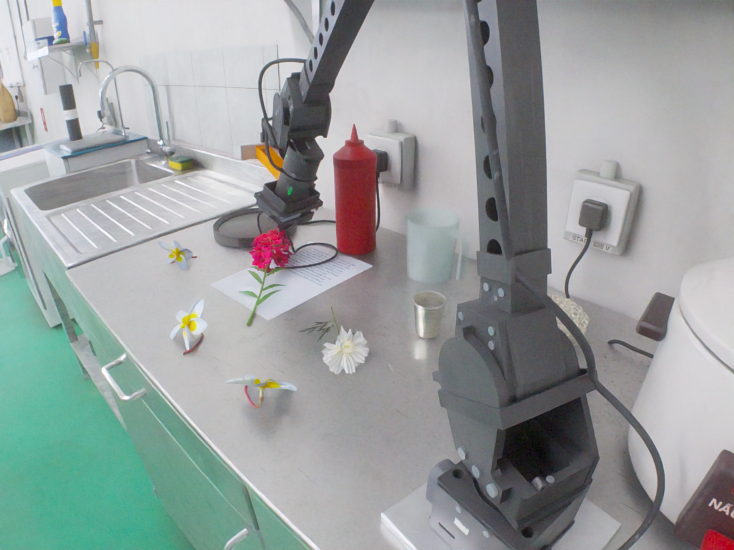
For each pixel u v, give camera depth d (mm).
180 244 920
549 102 654
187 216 1085
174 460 696
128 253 886
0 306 2316
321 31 485
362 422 497
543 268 284
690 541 311
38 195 1435
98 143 1613
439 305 637
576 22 576
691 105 515
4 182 1735
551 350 291
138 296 735
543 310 290
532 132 262
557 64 621
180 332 645
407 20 763
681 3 470
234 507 517
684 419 330
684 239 588
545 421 343
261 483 424
